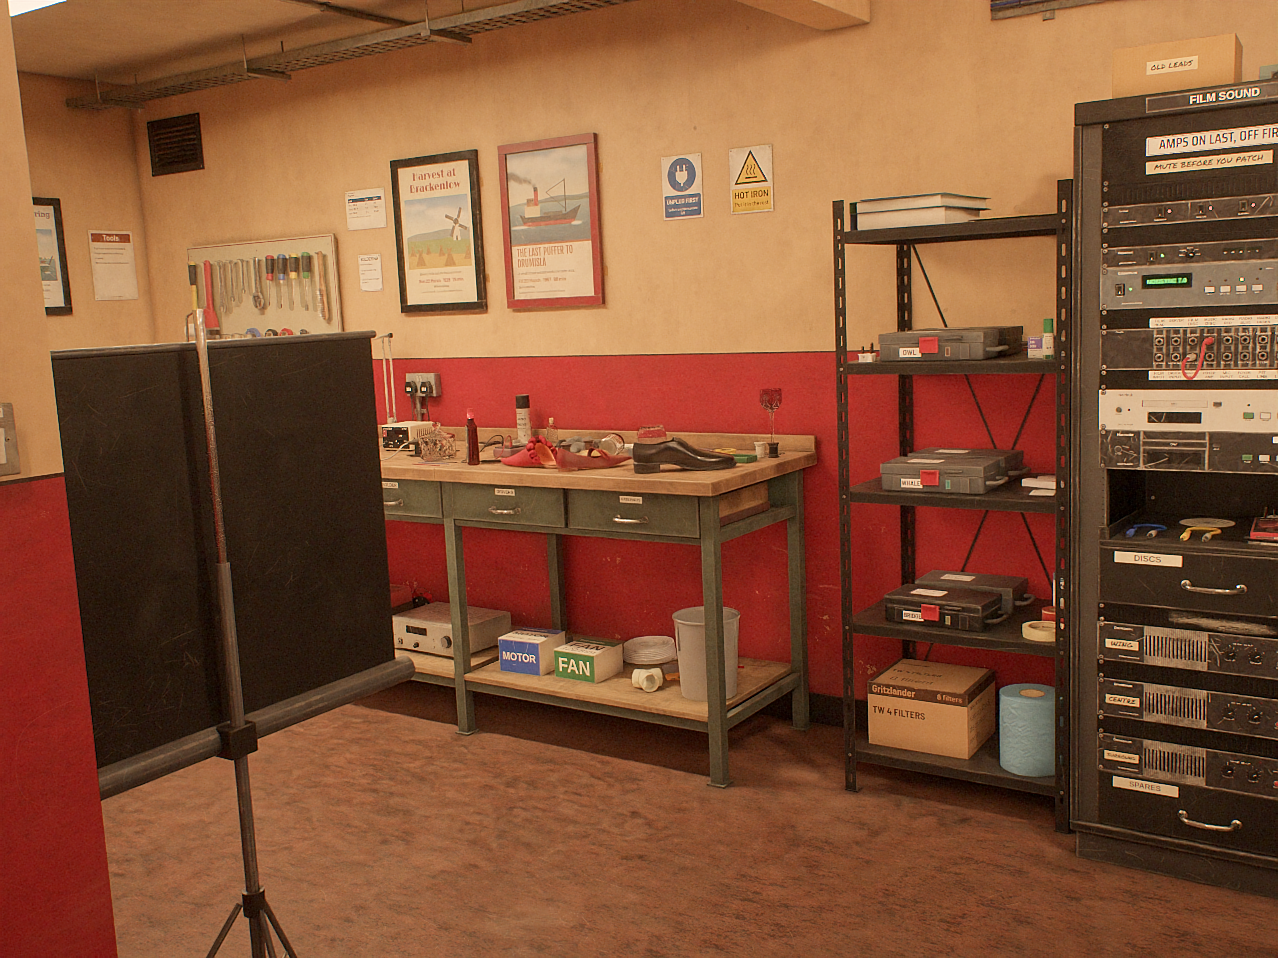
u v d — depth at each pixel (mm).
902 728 3411
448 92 4470
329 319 4935
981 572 3627
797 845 3127
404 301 4708
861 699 3904
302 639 2385
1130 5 3191
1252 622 2697
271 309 5114
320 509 2408
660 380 4147
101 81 5330
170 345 2110
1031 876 2911
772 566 4012
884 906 2801
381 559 2549
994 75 3402
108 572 2039
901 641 3799
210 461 2148
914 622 3322
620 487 3500
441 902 2917
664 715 3603
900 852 3063
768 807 3365
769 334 3897
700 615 3771
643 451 3539
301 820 3428
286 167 4987
